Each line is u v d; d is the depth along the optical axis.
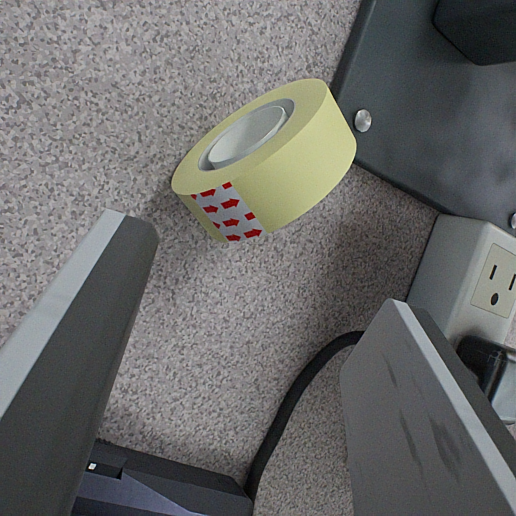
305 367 0.209
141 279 0.059
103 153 0.146
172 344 0.173
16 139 0.132
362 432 0.075
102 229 0.063
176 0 0.147
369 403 0.075
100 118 0.143
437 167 0.217
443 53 0.203
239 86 0.165
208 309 0.178
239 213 0.125
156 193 0.158
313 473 0.230
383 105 0.191
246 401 0.198
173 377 0.177
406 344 0.070
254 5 0.161
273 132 0.129
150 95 0.149
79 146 0.142
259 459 0.202
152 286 0.164
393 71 0.190
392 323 0.076
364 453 0.072
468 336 0.214
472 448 0.051
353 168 0.201
